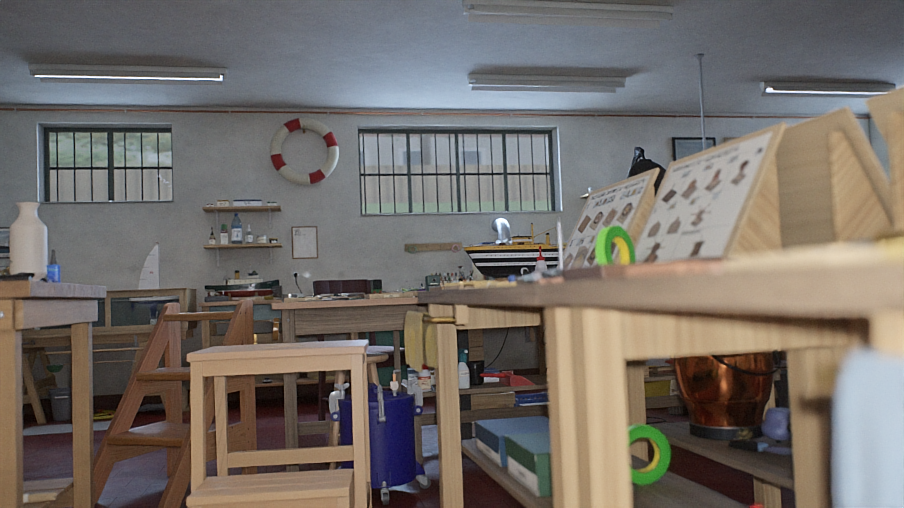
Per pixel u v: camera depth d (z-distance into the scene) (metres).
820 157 1.522
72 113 6.074
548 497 1.664
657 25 4.526
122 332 5.493
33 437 4.790
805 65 5.786
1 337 1.794
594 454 1.125
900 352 0.519
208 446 3.175
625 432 1.138
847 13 4.685
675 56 5.425
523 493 1.705
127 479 3.518
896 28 5.007
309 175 6.332
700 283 0.733
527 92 6.246
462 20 4.539
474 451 2.179
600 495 1.123
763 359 2.185
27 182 5.975
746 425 2.194
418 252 6.584
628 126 7.065
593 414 1.129
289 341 3.386
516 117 6.844
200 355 2.226
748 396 2.172
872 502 0.428
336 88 5.898
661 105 6.885
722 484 3.012
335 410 3.072
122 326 5.495
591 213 2.386
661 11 4.425
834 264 0.551
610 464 1.130
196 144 6.256
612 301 0.935
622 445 1.135
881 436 0.423
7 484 1.778
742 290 0.664
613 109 6.965
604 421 1.132
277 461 2.523
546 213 6.847
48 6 4.080
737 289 0.672
